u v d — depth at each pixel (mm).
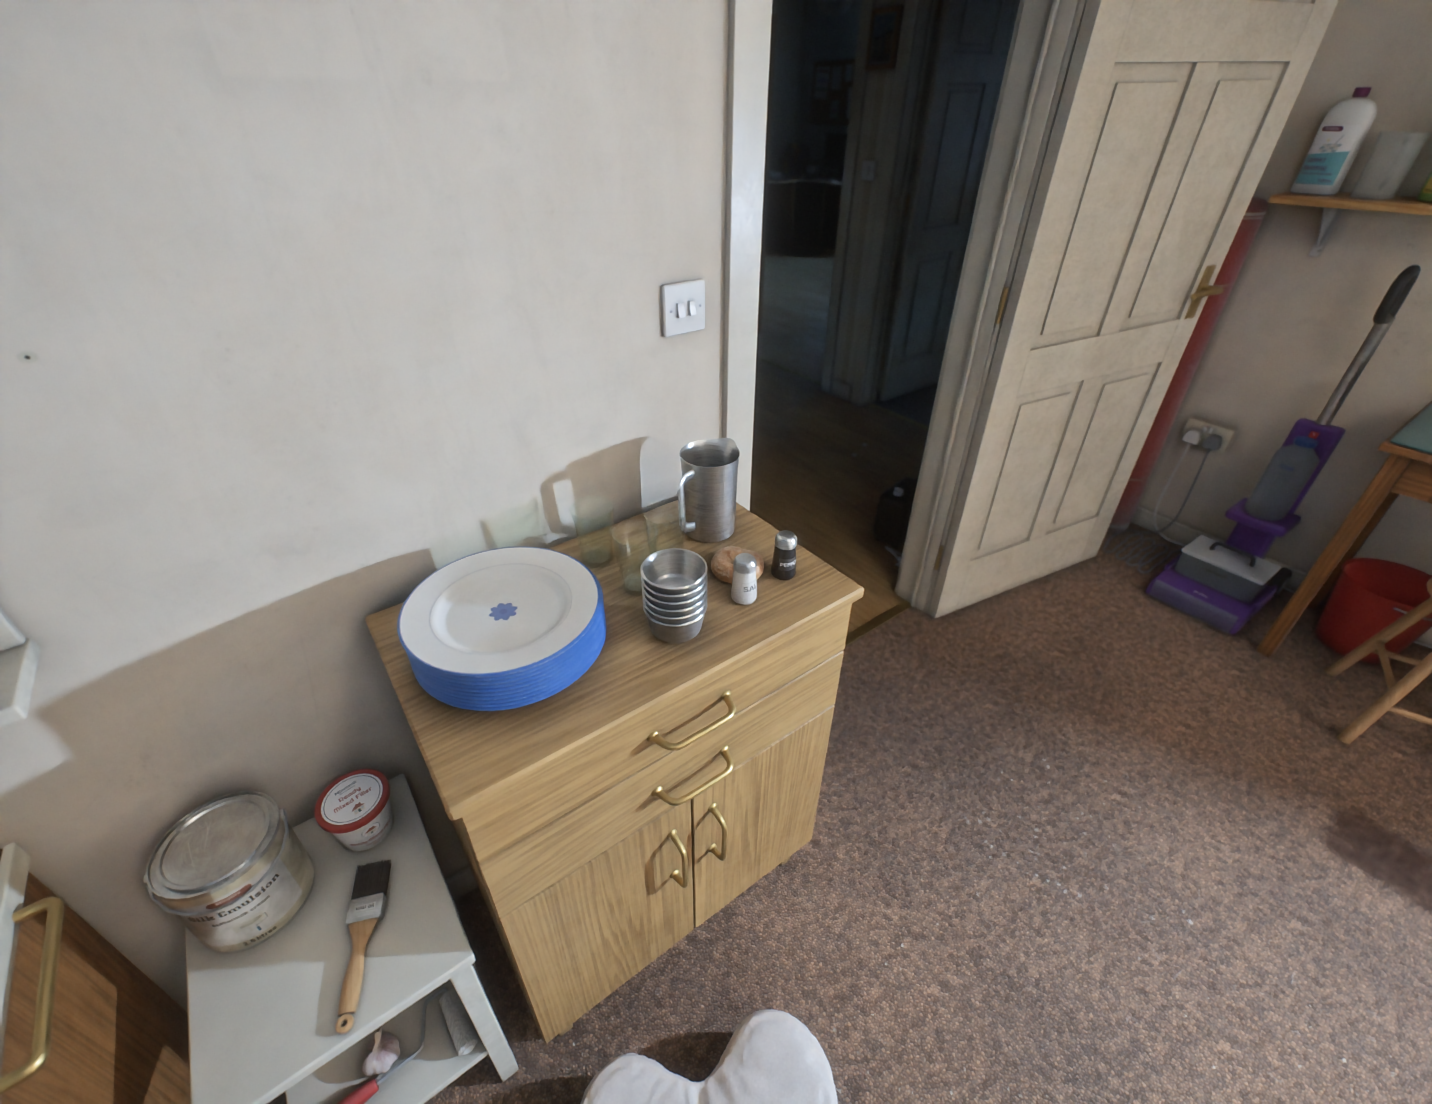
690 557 935
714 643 933
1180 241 1766
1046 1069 1190
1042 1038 1228
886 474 3067
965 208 3423
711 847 1163
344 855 1053
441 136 783
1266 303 2139
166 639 859
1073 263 1630
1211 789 1663
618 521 1234
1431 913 1414
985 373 1759
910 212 3221
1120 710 1878
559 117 850
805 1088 1053
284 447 837
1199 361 2267
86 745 863
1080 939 1370
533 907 919
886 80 2955
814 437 3406
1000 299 1651
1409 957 1342
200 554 836
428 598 896
